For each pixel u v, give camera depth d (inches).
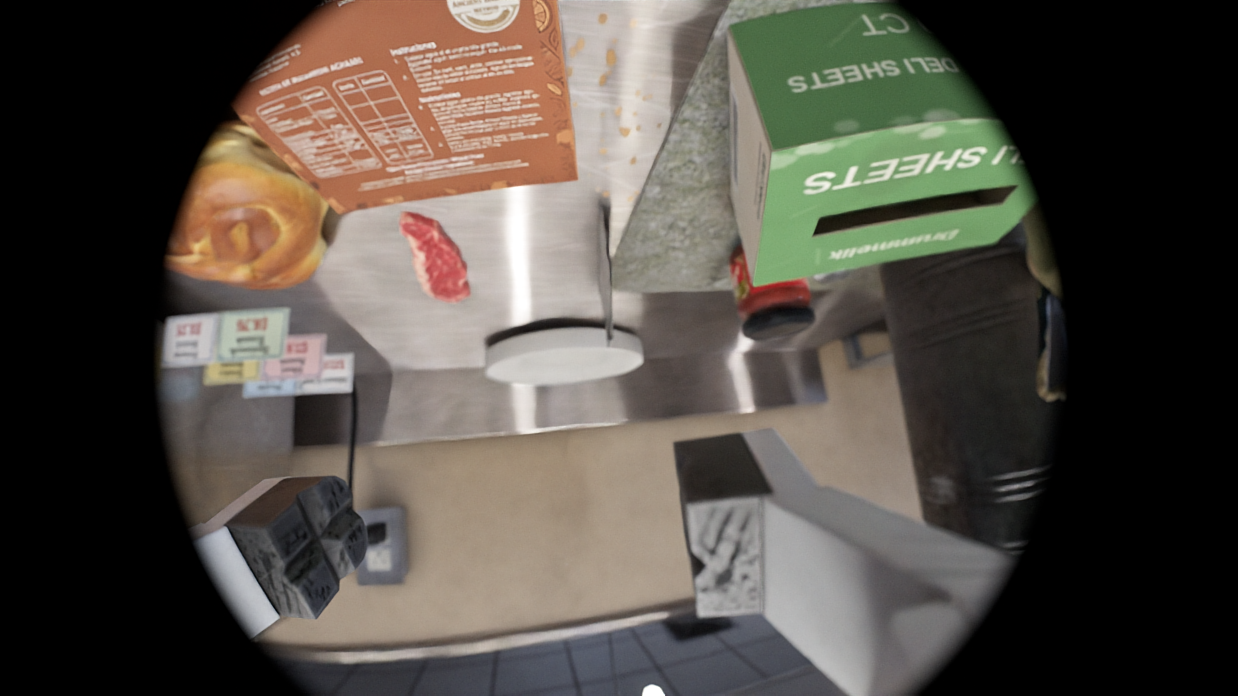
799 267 9.48
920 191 6.56
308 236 8.34
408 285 14.44
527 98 5.82
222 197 6.13
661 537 27.74
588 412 28.11
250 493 2.26
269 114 5.09
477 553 25.08
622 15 5.97
